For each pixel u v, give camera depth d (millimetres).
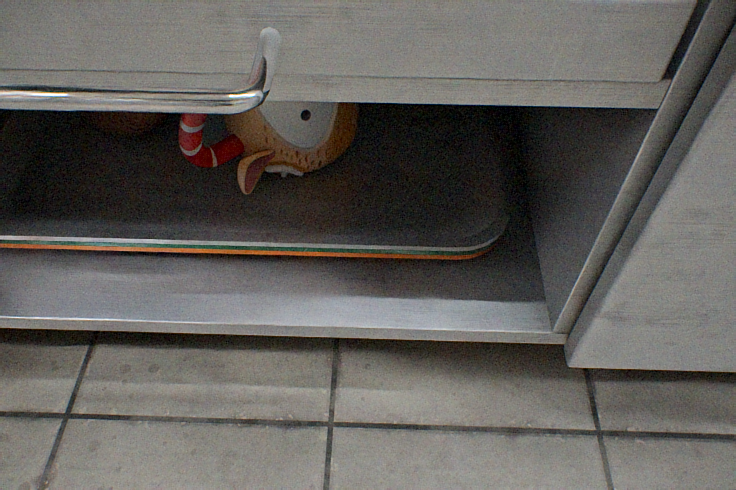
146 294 386
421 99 233
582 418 453
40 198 422
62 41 217
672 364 358
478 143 444
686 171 234
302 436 445
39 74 230
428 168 441
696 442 442
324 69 223
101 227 399
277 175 436
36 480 425
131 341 493
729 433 447
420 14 204
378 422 451
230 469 430
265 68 196
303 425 450
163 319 374
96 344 492
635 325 325
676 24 204
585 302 341
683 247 271
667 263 281
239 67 223
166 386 469
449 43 212
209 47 217
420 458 435
